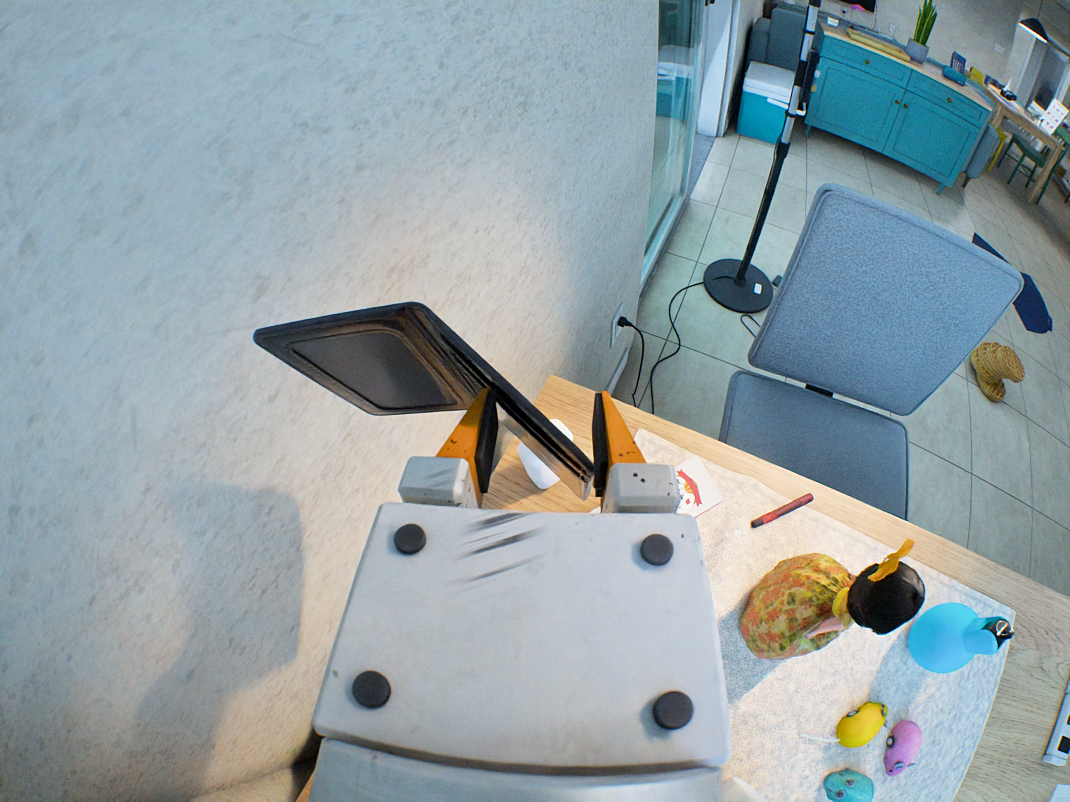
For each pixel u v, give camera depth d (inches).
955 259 14.81
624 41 17.41
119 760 5.01
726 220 66.08
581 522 2.90
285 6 4.70
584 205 21.57
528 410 4.05
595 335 34.51
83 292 4.08
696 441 17.49
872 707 9.65
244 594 9.50
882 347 22.40
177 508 7.00
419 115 9.16
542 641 2.24
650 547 2.63
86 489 4.85
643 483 3.36
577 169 18.94
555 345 26.06
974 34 63.50
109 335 4.77
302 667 13.02
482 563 2.67
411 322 4.94
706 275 59.19
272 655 11.19
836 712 10.41
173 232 5.26
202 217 5.66
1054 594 8.29
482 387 5.15
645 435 17.84
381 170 9.02
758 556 14.43
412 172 9.96
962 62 60.35
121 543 5.72
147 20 2.82
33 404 3.63
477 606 2.43
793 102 31.36
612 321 38.12
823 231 19.04
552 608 2.41
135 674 6.03
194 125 4.67
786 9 65.84
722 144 80.08
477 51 9.61
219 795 8.81
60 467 4.28
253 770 11.07
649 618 2.30
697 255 62.43
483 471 4.29
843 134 71.91
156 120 4.01
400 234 10.63
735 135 82.12
